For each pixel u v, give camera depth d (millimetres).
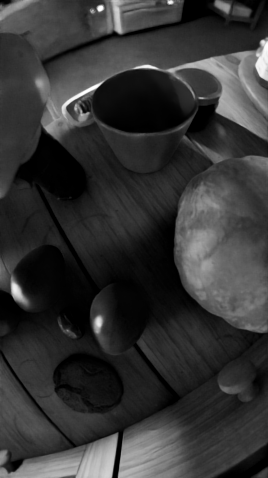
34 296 163
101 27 1074
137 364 202
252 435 90
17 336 204
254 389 131
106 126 152
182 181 246
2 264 222
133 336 163
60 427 179
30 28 782
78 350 204
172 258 227
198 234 148
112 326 156
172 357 204
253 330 150
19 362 197
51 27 869
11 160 89
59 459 145
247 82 239
